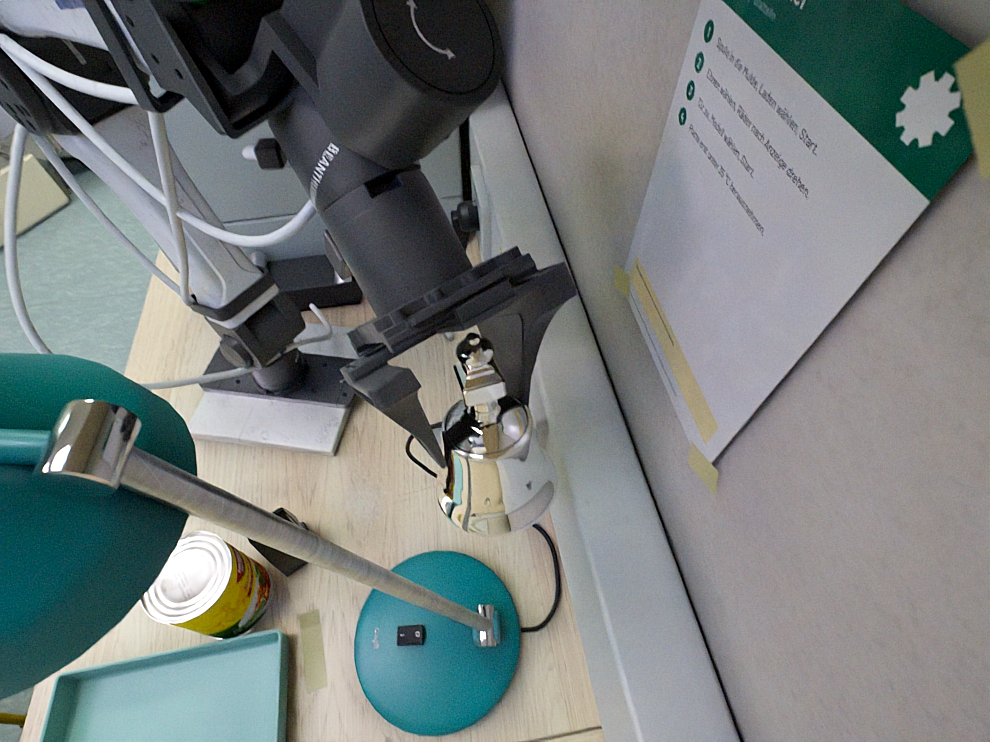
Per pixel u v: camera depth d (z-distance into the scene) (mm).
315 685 480
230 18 204
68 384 167
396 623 491
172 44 196
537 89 530
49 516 145
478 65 186
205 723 462
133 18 209
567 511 387
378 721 464
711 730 287
